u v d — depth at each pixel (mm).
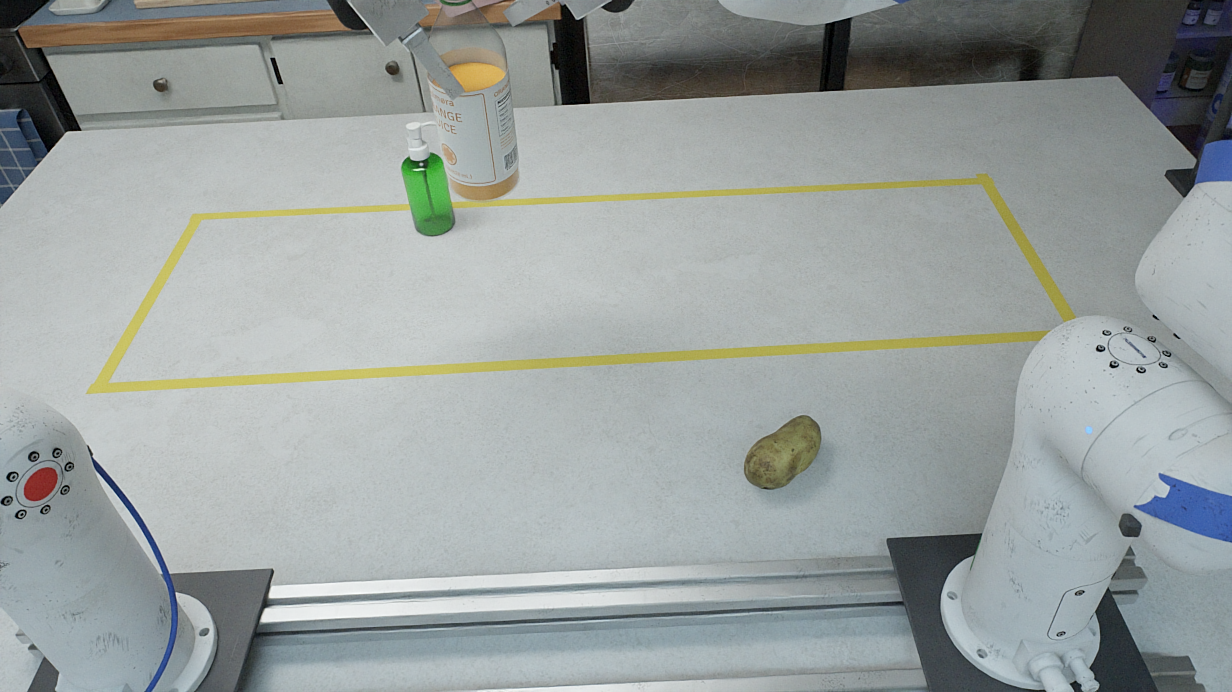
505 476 984
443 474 990
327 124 1595
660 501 950
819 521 923
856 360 1095
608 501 953
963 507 928
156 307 1230
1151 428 538
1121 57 2614
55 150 1567
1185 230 534
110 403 1095
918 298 1176
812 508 935
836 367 1087
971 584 754
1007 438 994
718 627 839
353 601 838
